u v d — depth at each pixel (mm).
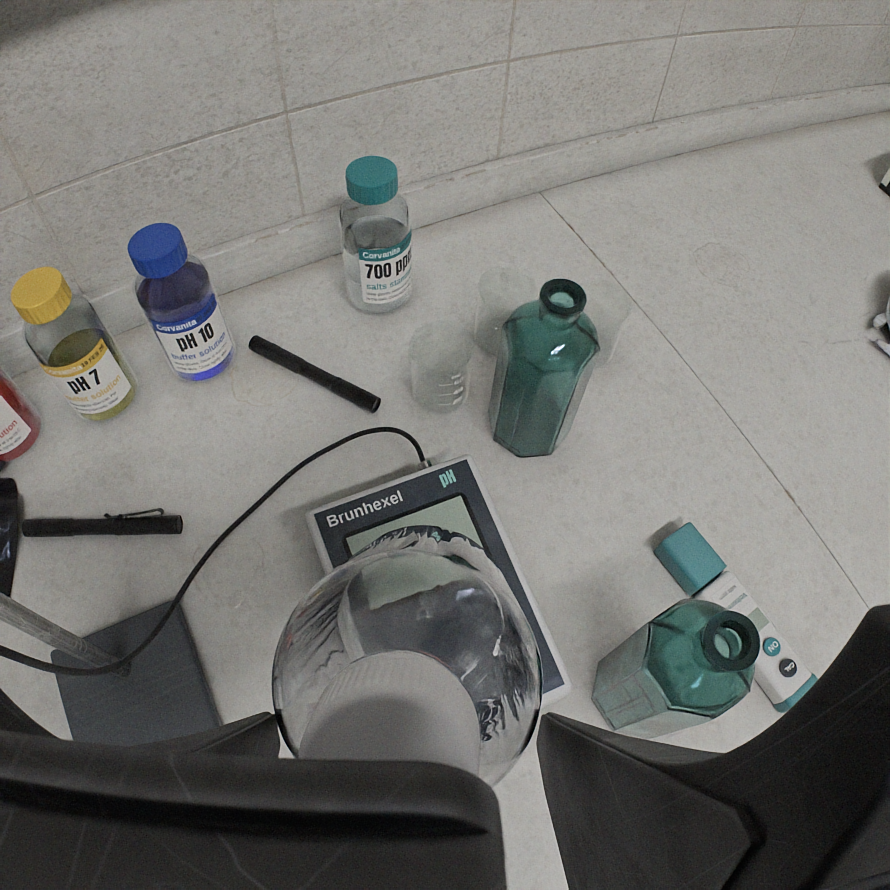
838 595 458
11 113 369
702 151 733
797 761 50
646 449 518
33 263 470
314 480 493
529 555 469
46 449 497
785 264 639
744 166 725
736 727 409
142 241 431
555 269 615
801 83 728
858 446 528
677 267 626
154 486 485
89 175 439
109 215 474
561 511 488
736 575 465
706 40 604
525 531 479
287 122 488
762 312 601
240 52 420
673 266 626
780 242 657
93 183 445
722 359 569
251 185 519
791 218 680
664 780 76
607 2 518
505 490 495
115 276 523
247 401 527
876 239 676
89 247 487
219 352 517
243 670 420
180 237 433
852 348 585
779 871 50
